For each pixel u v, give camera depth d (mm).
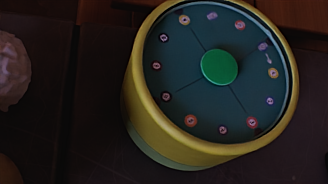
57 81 220
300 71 265
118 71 232
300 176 236
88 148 211
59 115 214
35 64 221
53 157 205
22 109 210
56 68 223
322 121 254
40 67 221
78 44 234
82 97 220
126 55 237
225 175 224
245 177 227
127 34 242
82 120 215
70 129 213
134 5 300
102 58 232
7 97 176
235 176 226
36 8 803
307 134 248
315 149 245
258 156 234
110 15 359
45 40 227
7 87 172
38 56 223
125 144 216
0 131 203
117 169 210
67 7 821
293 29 330
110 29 241
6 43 173
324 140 249
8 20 226
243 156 231
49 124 210
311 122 252
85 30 236
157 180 213
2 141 201
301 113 253
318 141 248
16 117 207
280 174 233
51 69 222
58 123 212
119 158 213
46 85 218
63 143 211
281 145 240
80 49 231
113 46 237
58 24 233
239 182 225
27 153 202
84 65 228
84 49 231
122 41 240
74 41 235
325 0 350
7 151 200
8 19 227
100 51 234
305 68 267
